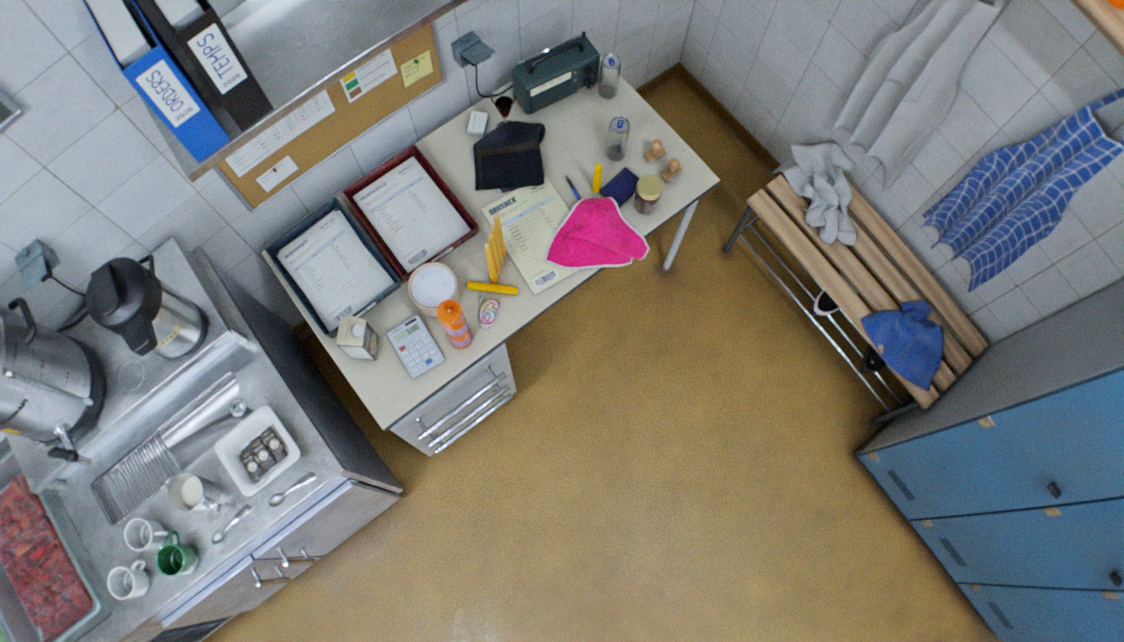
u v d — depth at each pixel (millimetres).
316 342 2722
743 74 2639
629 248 2016
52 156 1266
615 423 2655
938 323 2302
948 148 1988
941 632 2456
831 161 2426
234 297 1881
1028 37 1496
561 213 2040
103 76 1212
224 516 1679
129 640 1655
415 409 1934
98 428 1579
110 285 1296
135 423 1733
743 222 2548
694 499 2587
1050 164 1614
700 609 2488
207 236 1859
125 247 1650
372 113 1900
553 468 2612
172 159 1535
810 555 2536
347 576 2505
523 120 2123
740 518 2570
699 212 2869
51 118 1194
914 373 2245
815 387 2694
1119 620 1591
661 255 2821
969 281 2272
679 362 2714
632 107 2139
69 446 1464
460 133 2111
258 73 1307
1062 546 1675
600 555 2536
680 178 2079
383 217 2022
